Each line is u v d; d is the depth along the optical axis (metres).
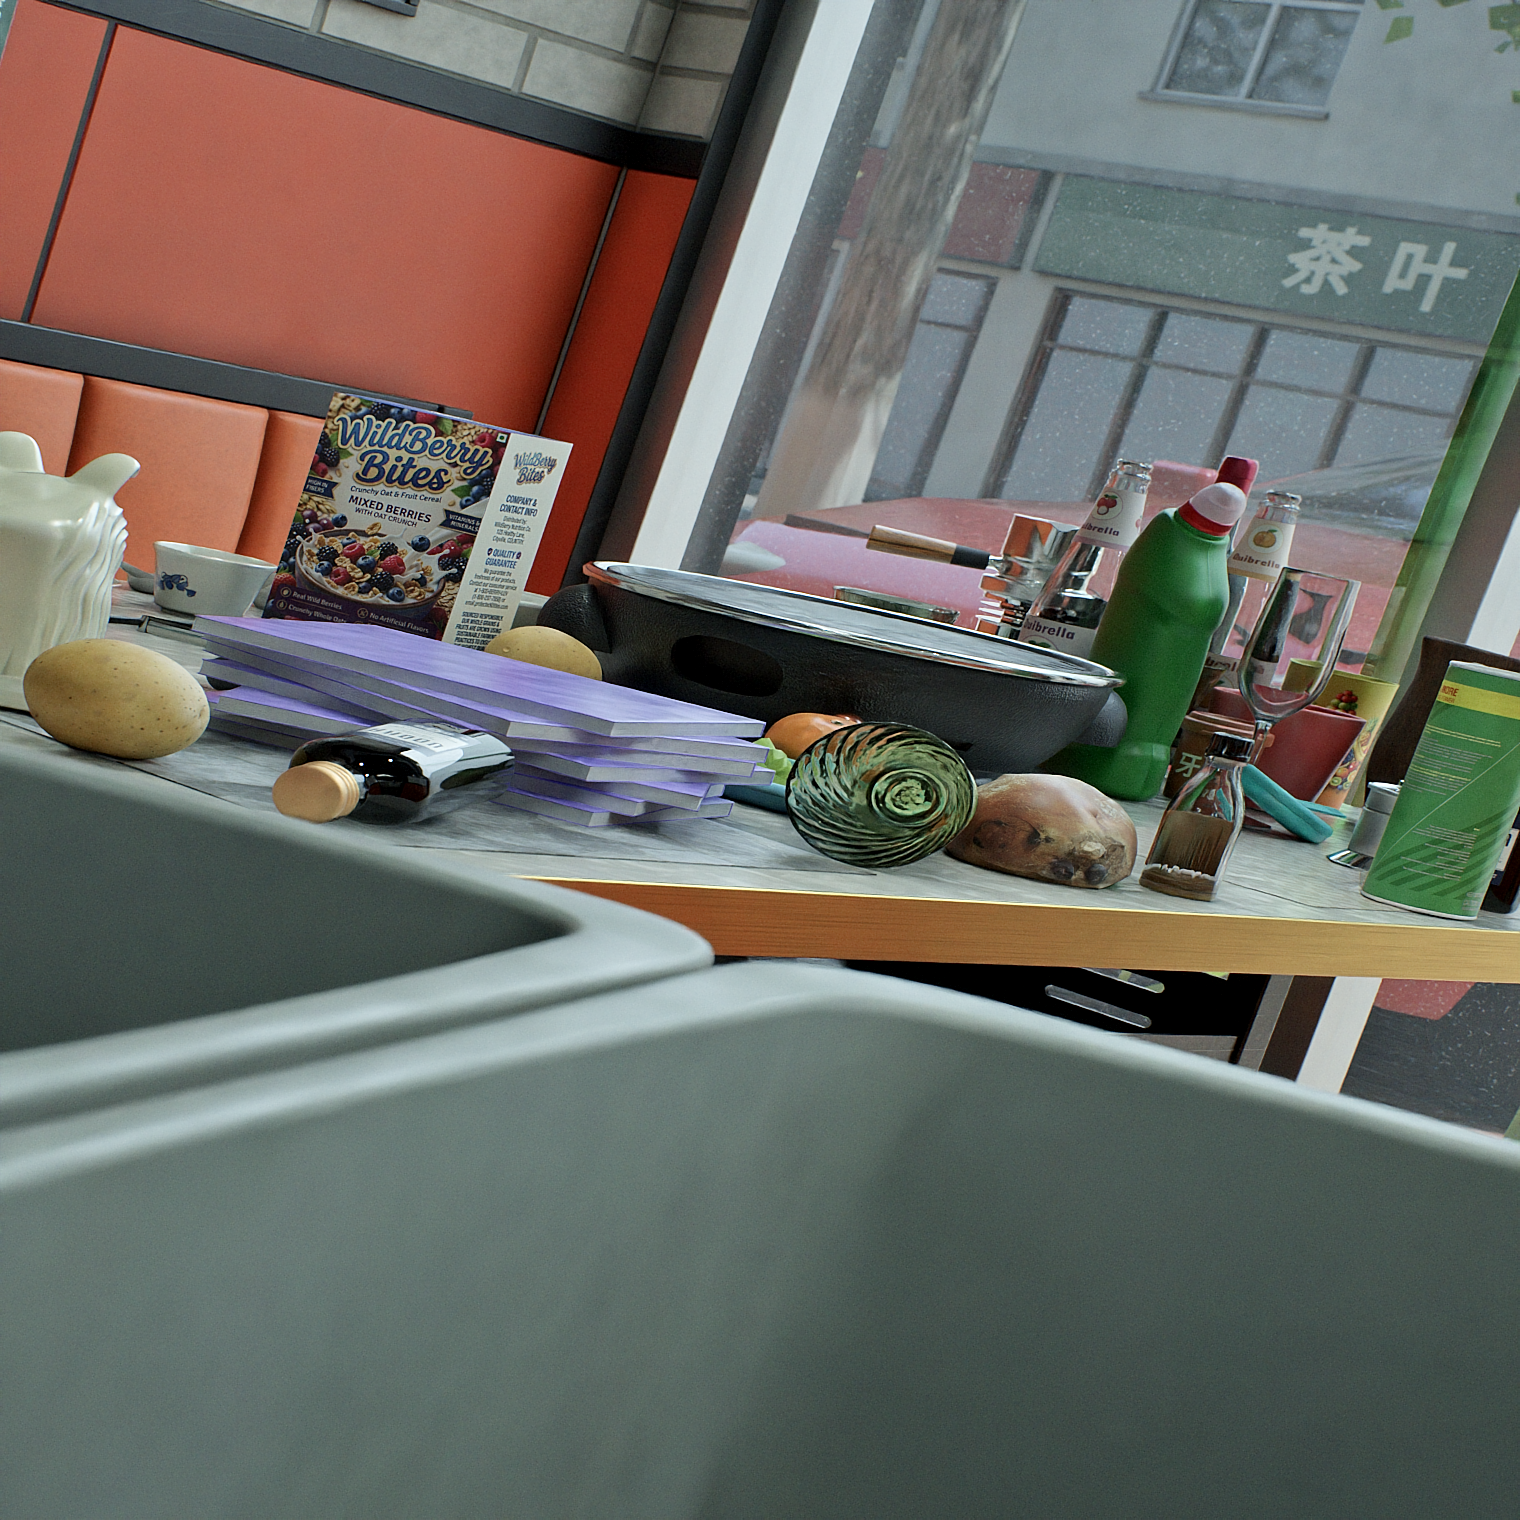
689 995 0.630
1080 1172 0.672
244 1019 0.528
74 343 2.936
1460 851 2.006
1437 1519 0.653
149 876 0.740
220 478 3.041
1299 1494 0.662
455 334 3.311
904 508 5.986
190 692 1.510
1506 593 2.800
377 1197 0.519
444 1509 0.588
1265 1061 2.862
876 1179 0.678
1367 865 2.188
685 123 3.344
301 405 3.127
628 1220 0.615
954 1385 0.679
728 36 3.320
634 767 1.636
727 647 2.115
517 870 1.441
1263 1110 0.663
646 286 3.355
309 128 3.110
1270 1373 0.663
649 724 1.640
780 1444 0.684
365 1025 0.551
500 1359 0.586
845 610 2.312
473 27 3.200
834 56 3.329
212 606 2.220
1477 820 2.004
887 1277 0.680
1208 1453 0.667
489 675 1.696
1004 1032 0.674
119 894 0.743
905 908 1.620
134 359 2.984
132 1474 0.478
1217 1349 0.666
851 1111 0.674
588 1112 0.582
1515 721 1.995
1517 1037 5.013
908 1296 0.680
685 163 3.333
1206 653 2.336
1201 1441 0.667
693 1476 0.679
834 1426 0.683
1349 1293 0.659
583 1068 0.574
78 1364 0.451
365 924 0.721
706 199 3.337
